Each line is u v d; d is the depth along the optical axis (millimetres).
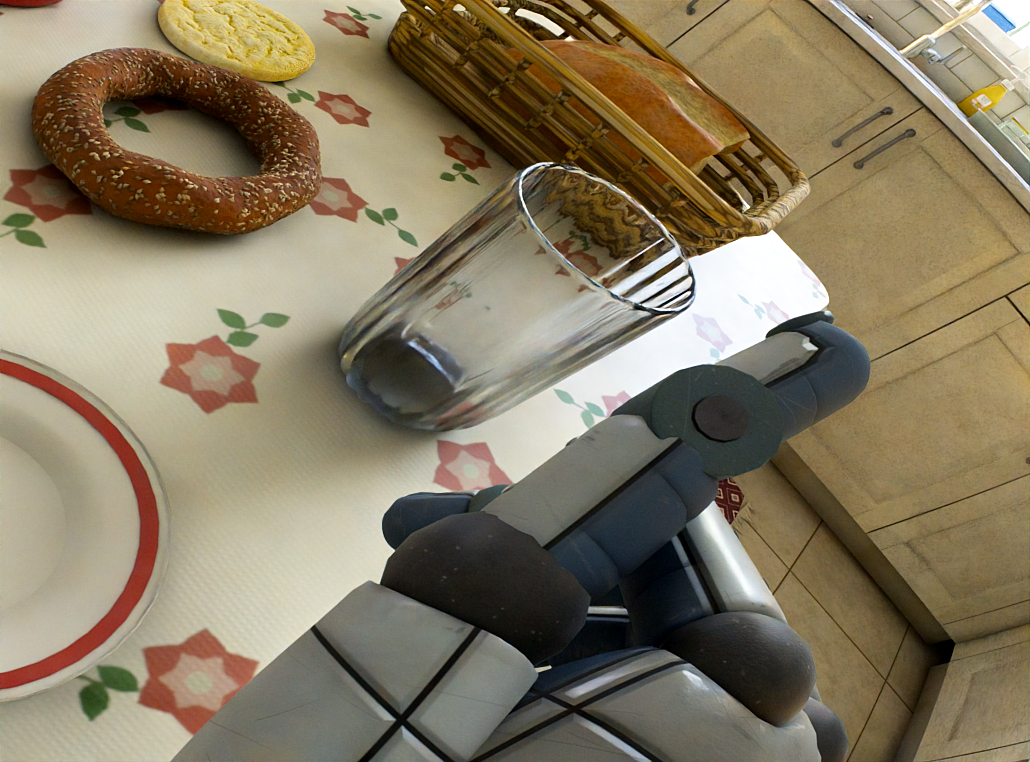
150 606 166
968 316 1446
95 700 155
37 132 232
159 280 241
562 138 394
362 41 422
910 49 1680
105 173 229
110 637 156
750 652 73
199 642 179
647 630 84
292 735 64
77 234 232
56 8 288
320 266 289
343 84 380
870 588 1797
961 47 1578
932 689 1640
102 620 158
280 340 256
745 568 89
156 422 211
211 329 242
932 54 1661
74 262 225
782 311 524
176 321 236
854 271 1544
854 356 100
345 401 257
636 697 69
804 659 74
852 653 1590
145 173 234
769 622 78
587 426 322
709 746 65
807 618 1572
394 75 416
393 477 249
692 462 87
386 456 252
